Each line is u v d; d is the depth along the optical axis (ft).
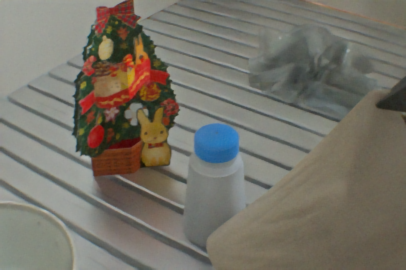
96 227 1.689
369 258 1.298
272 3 3.288
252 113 2.244
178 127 2.202
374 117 1.221
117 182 1.921
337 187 1.249
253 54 2.693
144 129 1.852
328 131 2.138
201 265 1.564
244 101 2.322
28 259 1.461
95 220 1.715
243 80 2.473
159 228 1.691
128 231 1.678
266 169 1.939
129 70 1.668
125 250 1.610
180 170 1.934
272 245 1.309
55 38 2.523
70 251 1.309
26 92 2.388
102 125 1.789
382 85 2.462
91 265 1.554
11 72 2.351
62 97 2.350
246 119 2.207
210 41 2.815
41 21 2.406
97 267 1.549
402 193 1.272
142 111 1.811
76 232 1.722
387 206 1.272
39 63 2.487
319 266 1.281
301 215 1.279
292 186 1.309
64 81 2.506
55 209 1.753
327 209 1.258
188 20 3.048
